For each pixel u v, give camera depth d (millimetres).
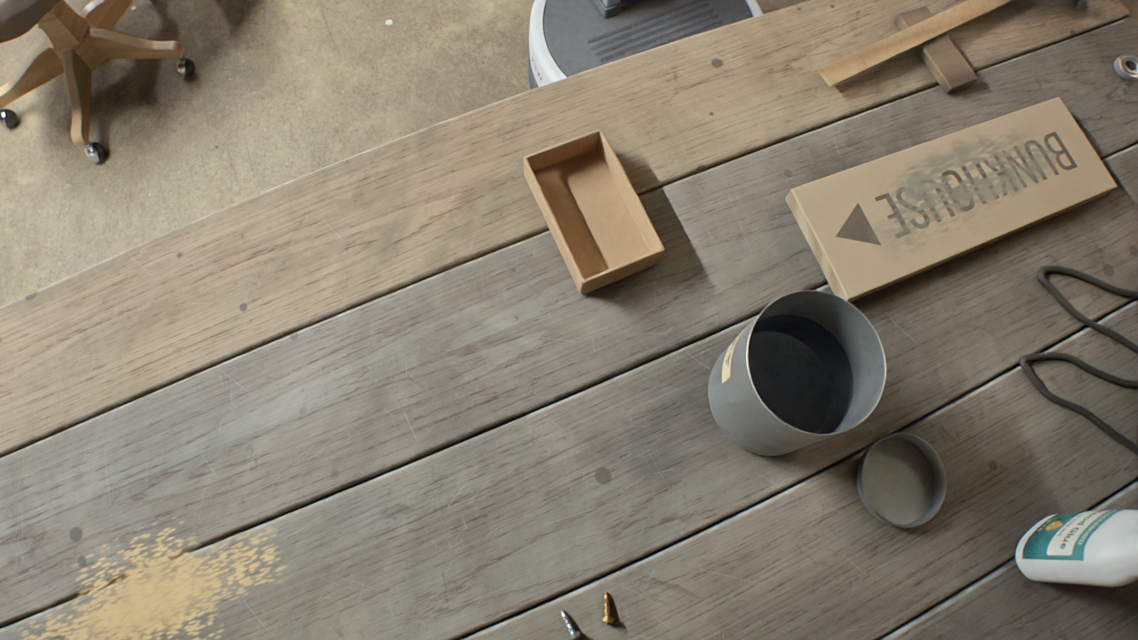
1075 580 463
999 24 688
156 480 542
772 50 669
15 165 1641
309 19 1766
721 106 648
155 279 593
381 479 546
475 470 549
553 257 601
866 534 535
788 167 630
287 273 596
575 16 1453
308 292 591
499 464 550
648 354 577
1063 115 633
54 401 560
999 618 514
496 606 519
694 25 1449
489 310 587
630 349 578
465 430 558
